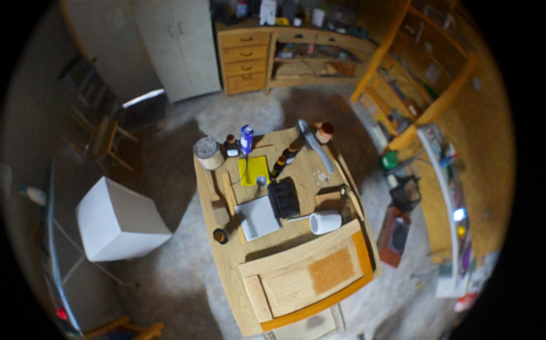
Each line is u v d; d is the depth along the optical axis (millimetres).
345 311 885
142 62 1414
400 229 1054
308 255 520
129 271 961
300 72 1804
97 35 744
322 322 849
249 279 478
